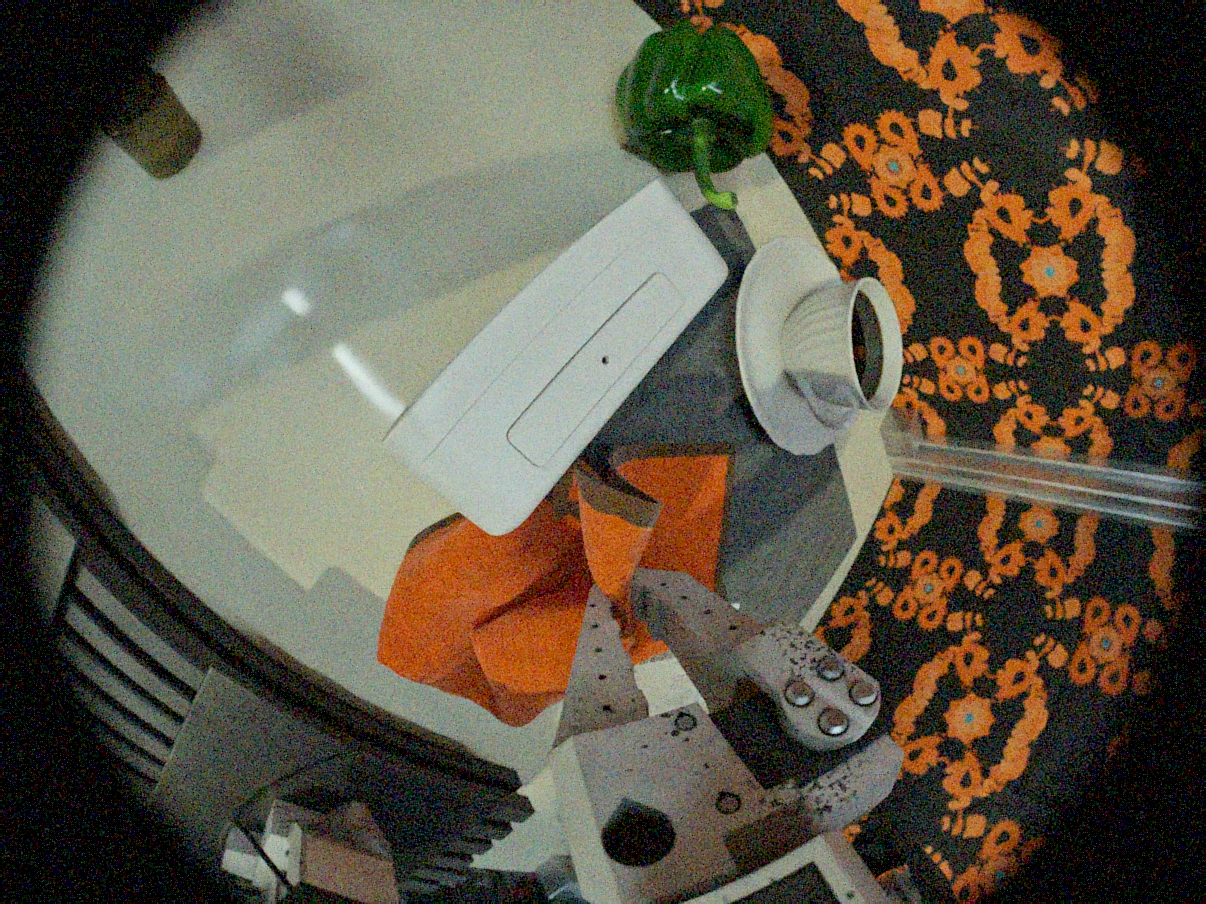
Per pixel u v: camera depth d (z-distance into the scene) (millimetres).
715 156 185
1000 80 83
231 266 110
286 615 135
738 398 241
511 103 159
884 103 149
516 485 110
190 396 107
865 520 359
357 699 152
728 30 125
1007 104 90
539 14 152
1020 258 152
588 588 151
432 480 103
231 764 79
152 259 85
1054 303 147
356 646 152
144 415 93
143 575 84
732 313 233
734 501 249
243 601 123
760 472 258
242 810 77
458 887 1058
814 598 320
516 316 105
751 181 240
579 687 83
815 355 205
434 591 144
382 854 91
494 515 110
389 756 134
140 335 88
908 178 180
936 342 262
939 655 227
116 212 67
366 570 155
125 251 75
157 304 91
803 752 55
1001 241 157
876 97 150
